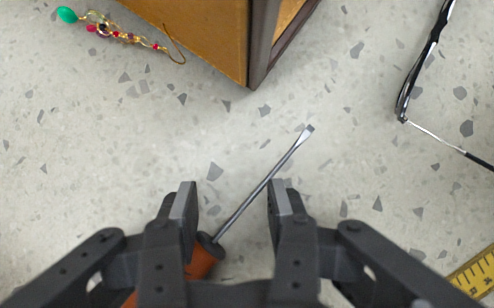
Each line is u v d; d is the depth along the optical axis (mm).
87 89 176
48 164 172
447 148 173
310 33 178
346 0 180
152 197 171
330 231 122
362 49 178
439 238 169
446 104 175
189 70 177
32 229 169
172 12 129
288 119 174
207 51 150
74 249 105
